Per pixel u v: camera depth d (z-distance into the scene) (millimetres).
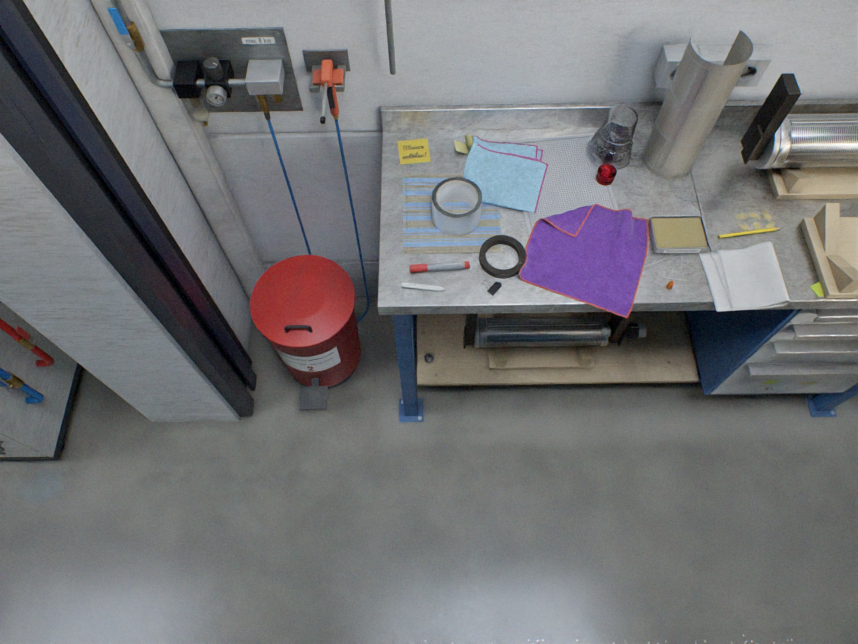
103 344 1665
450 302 1411
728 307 1393
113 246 1288
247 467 2159
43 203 1137
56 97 1080
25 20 1036
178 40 1403
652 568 1997
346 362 2158
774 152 1442
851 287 1363
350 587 1985
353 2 1329
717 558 2008
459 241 1481
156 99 1497
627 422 2210
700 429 2196
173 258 1567
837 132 1429
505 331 2048
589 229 1486
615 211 1507
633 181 1554
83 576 2010
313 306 1923
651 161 1544
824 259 1424
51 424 2084
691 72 1304
